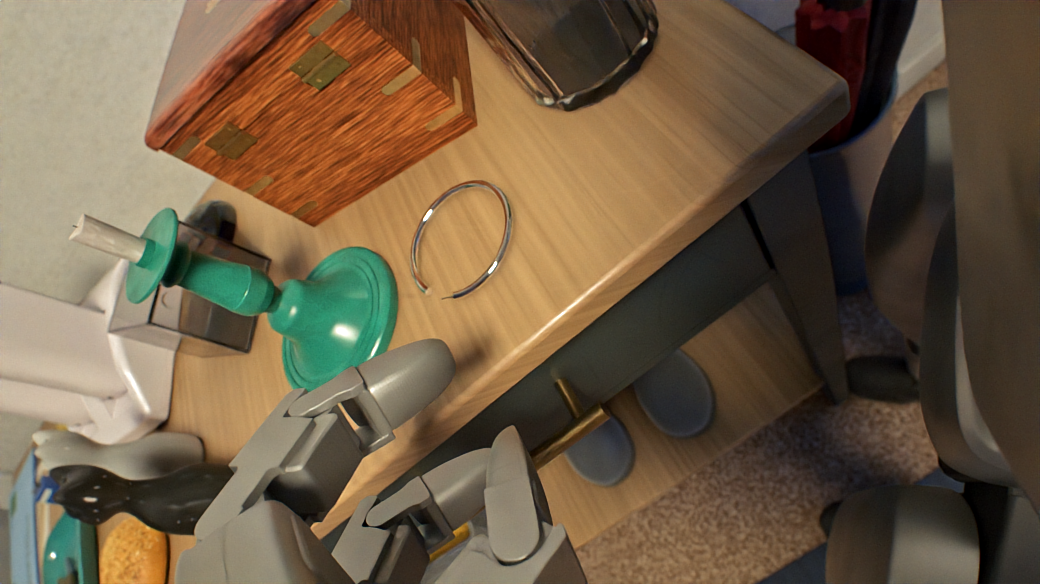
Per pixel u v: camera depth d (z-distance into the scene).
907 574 0.221
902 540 0.230
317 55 0.265
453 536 0.216
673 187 0.240
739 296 0.366
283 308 0.302
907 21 0.415
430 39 0.310
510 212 0.285
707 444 0.757
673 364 0.758
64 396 0.446
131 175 0.505
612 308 0.302
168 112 0.282
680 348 0.819
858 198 0.635
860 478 0.816
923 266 0.324
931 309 0.216
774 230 0.313
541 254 0.271
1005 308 0.054
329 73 0.276
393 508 0.204
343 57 0.270
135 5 0.401
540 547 0.140
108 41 0.410
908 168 0.292
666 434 0.776
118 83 0.439
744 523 0.893
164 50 0.437
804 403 0.895
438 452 0.347
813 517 0.838
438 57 0.311
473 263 0.295
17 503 0.616
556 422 0.391
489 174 0.308
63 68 0.407
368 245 0.352
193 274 0.259
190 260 0.257
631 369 0.376
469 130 0.329
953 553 0.212
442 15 0.337
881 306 0.442
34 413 0.431
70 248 0.528
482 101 0.330
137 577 0.358
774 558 0.851
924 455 0.775
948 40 0.066
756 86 0.231
